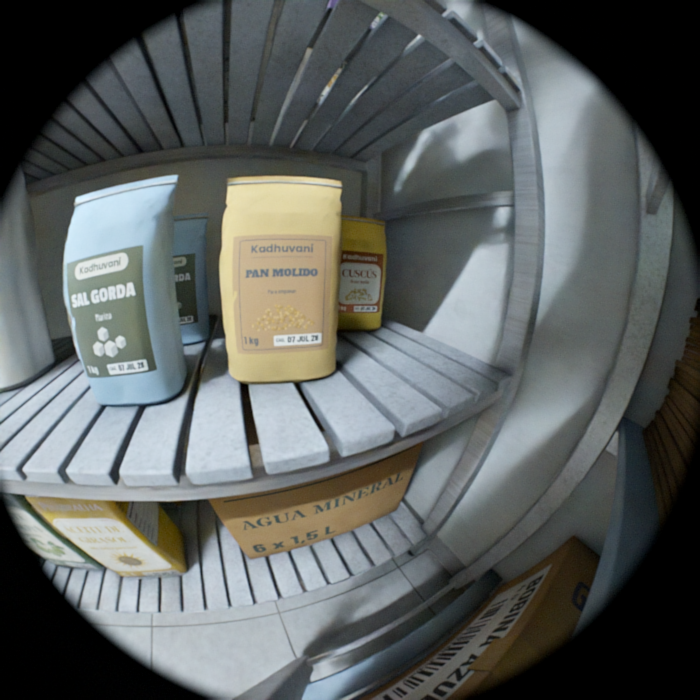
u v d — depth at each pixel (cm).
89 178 19.1
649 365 9.1
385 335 35.8
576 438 17.8
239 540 26.5
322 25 7.8
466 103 16.5
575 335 18.7
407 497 55.2
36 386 10.4
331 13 6.2
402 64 12.3
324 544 36.1
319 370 20.4
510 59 8.4
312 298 17.7
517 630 6.4
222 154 31.8
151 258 11.4
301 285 17.1
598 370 15.6
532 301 20.1
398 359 26.7
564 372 20.5
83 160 15.0
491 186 25.6
